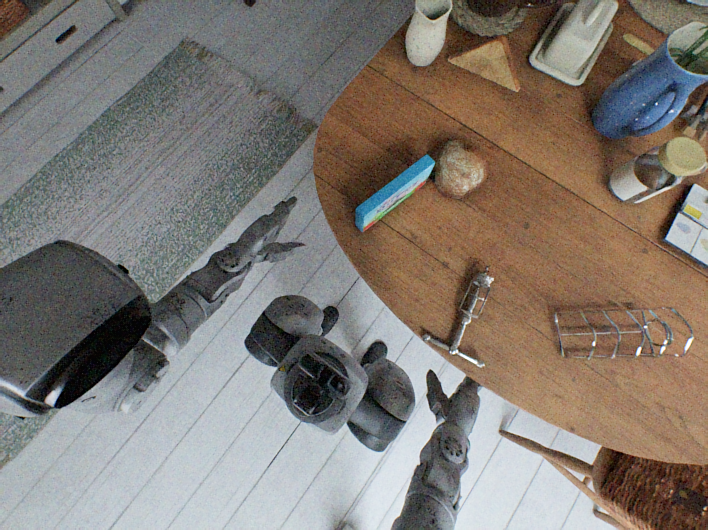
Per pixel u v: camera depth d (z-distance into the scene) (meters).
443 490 0.373
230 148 1.411
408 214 0.552
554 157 0.578
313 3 1.617
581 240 0.541
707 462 0.463
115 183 1.369
